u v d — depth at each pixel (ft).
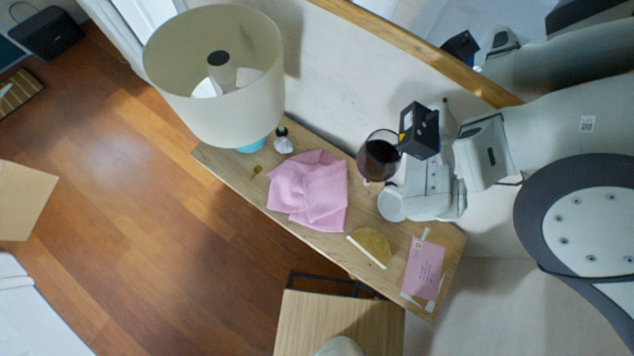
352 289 4.149
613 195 0.350
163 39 1.199
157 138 4.809
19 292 3.178
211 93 5.397
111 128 4.767
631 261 0.331
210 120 1.175
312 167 1.989
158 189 4.405
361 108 1.623
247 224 4.379
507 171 0.750
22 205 3.582
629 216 0.334
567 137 0.570
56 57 5.326
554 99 0.608
